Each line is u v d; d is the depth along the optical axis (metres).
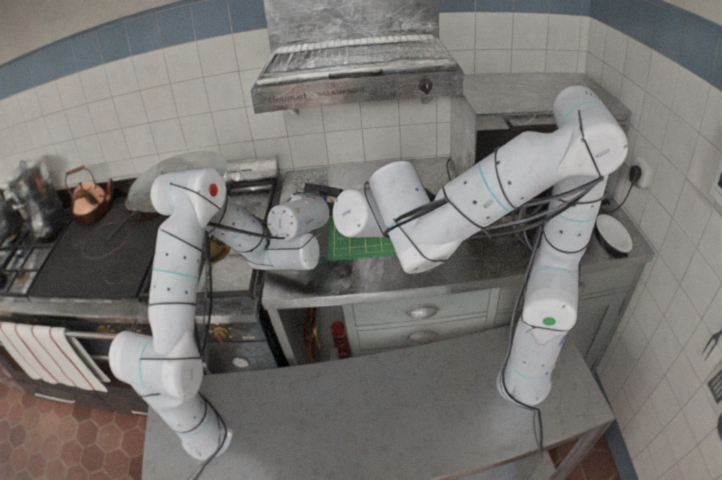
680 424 1.058
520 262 1.286
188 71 1.497
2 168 1.566
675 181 1.144
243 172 1.714
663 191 1.215
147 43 1.401
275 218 1.145
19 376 1.424
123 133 1.597
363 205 0.874
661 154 1.206
